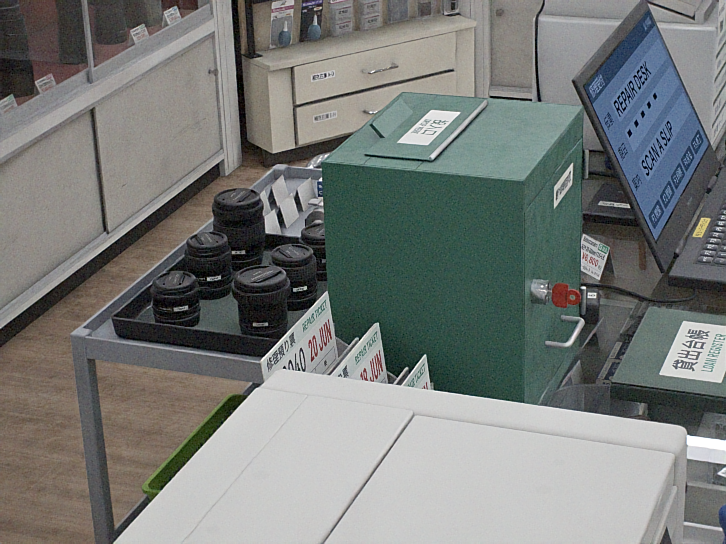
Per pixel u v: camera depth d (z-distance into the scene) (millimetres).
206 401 3585
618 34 1955
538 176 1454
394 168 1447
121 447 3410
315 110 4920
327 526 1105
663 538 1151
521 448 1192
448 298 1478
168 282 2083
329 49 4914
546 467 1165
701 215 1991
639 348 1660
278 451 1201
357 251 1493
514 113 1577
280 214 2436
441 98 1630
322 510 1124
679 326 1703
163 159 4535
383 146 1494
